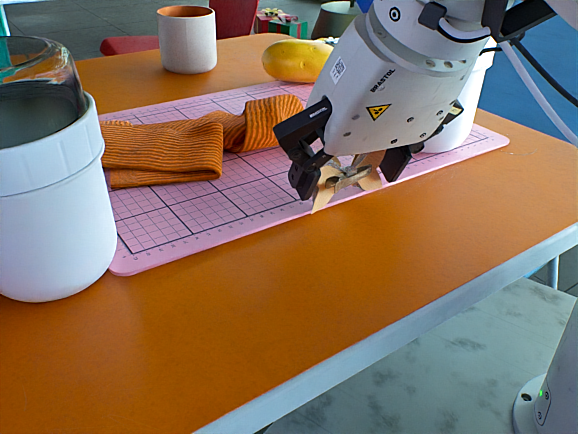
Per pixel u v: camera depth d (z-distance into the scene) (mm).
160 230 437
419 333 382
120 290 380
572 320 411
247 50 889
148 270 400
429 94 371
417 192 509
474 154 575
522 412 472
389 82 345
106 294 376
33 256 329
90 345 336
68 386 309
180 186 498
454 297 390
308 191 447
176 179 501
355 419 473
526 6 296
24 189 301
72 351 331
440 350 544
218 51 880
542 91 1053
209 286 386
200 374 319
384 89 349
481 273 408
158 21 749
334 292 385
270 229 450
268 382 315
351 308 371
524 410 474
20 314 357
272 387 313
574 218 477
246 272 401
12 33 3737
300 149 403
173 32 739
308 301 376
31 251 327
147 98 694
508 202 498
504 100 1115
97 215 351
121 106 669
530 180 535
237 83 752
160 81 750
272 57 717
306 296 380
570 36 997
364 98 353
